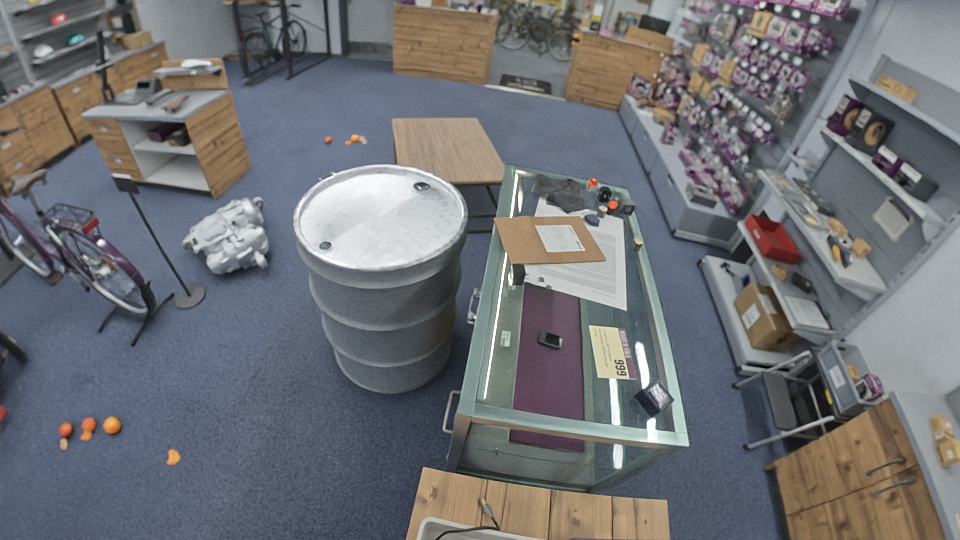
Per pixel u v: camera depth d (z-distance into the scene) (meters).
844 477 1.003
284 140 3.340
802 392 1.740
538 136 3.911
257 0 3.981
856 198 1.520
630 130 4.271
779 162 2.205
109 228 2.221
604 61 4.477
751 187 2.515
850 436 1.040
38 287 1.732
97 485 1.091
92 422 1.238
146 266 2.013
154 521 1.070
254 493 1.251
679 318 2.192
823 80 1.736
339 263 1.054
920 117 0.980
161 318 1.763
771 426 1.661
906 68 1.134
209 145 2.359
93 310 1.707
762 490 1.403
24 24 2.134
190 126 2.124
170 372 1.552
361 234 1.194
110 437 1.253
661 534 0.672
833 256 1.372
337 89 4.479
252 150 3.163
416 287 1.187
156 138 2.348
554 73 6.119
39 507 0.933
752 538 1.239
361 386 1.665
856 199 1.520
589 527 0.685
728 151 2.688
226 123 2.478
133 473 1.177
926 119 0.950
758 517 1.308
